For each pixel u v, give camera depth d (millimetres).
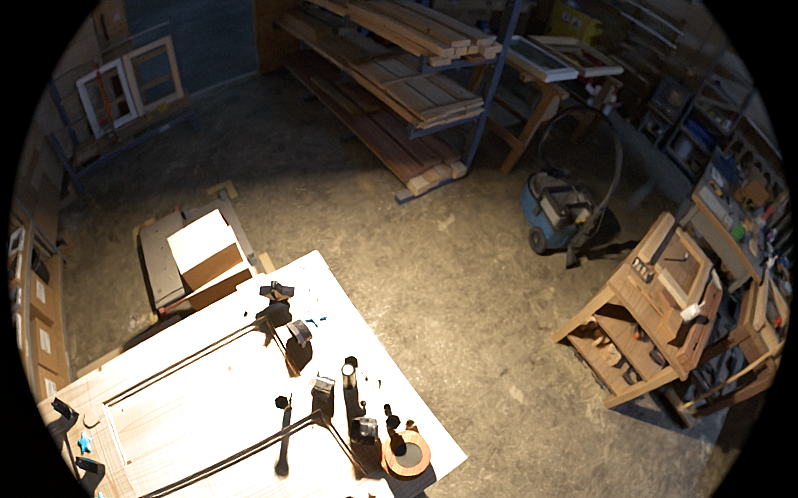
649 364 1324
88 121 2026
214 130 2467
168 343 766
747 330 1069
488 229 2174
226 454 642
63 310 1349
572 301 1941
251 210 2042
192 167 2207
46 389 914
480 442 1441
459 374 1629
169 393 706
